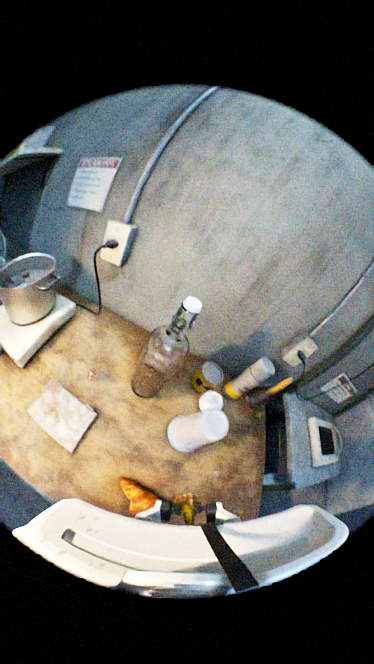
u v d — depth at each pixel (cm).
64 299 40.9
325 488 39.3
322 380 53.1
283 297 37.6
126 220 31.6
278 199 21.5
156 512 7.9
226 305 44.2
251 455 41.3
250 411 53.8
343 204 13.4
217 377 47.6
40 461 17.5
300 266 30.5
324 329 38.9
